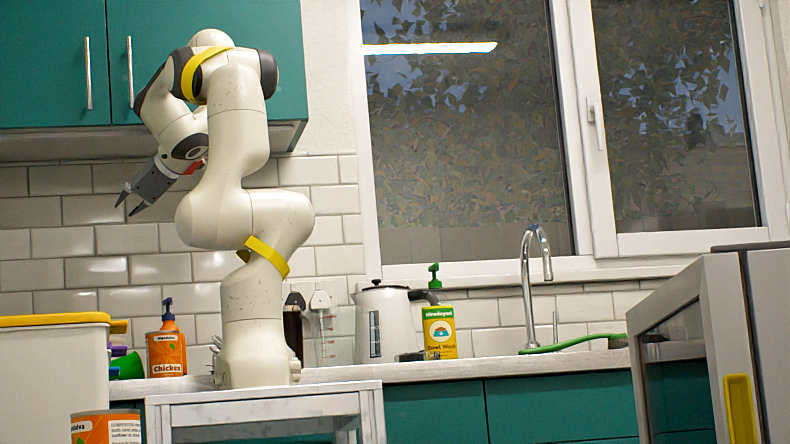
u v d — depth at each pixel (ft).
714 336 5.646
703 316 5.763
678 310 6.230
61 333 6.455
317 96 12.807
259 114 9.294
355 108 13.004
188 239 9.048
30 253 12.105
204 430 9.619
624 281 12.981
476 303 12.699
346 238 12.599
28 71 11.335
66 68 11.393
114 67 11.462
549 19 13.599
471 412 10.574
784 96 13.740
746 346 5.643
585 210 13.213
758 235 13.391
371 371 10.372
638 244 13.166
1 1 11.399
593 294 12.907
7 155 12.002
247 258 9.367
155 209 12.351
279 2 11.802
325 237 12.569
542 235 11.945
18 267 12.060
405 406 10.496
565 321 12.813
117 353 7.739
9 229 12.110
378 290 11.693
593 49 13.439
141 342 12.126
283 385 8.666
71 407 6.416
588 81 13.372
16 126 11.240
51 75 11.362
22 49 11.359
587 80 13.372
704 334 5.768
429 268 11.132
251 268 9.032
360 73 13.072
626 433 10.752
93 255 12.194
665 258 13.265
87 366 6.454
